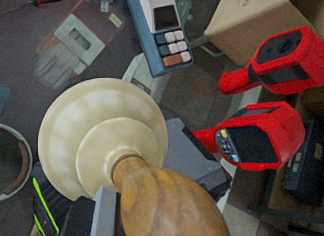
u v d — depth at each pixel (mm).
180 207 79
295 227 2098
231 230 1897
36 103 963
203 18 1039
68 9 1033
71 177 189
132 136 164
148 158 166
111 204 101
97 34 1013
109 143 160
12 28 945
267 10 541
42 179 382
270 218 2061
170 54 596
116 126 163
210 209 80
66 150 183
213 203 85
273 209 1817
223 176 448
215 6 967
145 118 197
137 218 85
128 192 98
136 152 159
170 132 472
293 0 690
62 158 189
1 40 928
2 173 902
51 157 198
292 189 1836
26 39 962
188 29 1123
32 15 976
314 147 1926
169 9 585
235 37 637
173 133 472
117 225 94
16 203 914
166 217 78
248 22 584
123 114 176
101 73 1072
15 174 919
